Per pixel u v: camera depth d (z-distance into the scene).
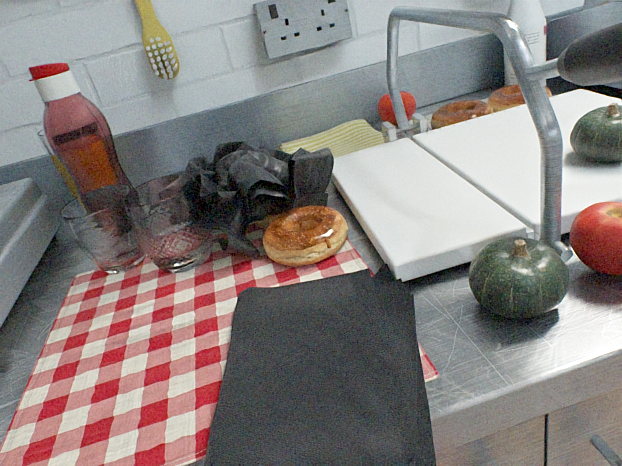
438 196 0.517
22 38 0.731
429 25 0.856
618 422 0.418
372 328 0.390
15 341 0.507
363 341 0.377
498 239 0.391
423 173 0.576
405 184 0.561
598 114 0.494
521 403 0.330
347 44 0.839
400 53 0.866
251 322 0.422
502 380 0.329
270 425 0.325
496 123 0.665
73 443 0.363
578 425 0.407
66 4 0.725
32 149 0.800
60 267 0.641
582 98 0.676
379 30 0.840
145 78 0.792
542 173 0.377
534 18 0.772
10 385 0.444
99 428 0.371
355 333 0.387
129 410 0.380
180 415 0.364
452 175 0.554
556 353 0.339
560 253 0.390
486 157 0.576
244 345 0.395
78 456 0.351
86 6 0.731
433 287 0.433
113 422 0.373
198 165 0.654
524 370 0.332
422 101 0.896
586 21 0.751
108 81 0.782
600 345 0.337
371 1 0.817
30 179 0.697
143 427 0.362
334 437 0.306
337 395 0.336
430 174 0.569
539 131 0.366
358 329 0.391
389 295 0.419
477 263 0.380
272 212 0.577
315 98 0.851
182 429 0.352
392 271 0.440
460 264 0.438
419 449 0.293
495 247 0.380
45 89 0.593
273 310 0.436
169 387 0.393
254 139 0.858
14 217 0.611
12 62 0.741
